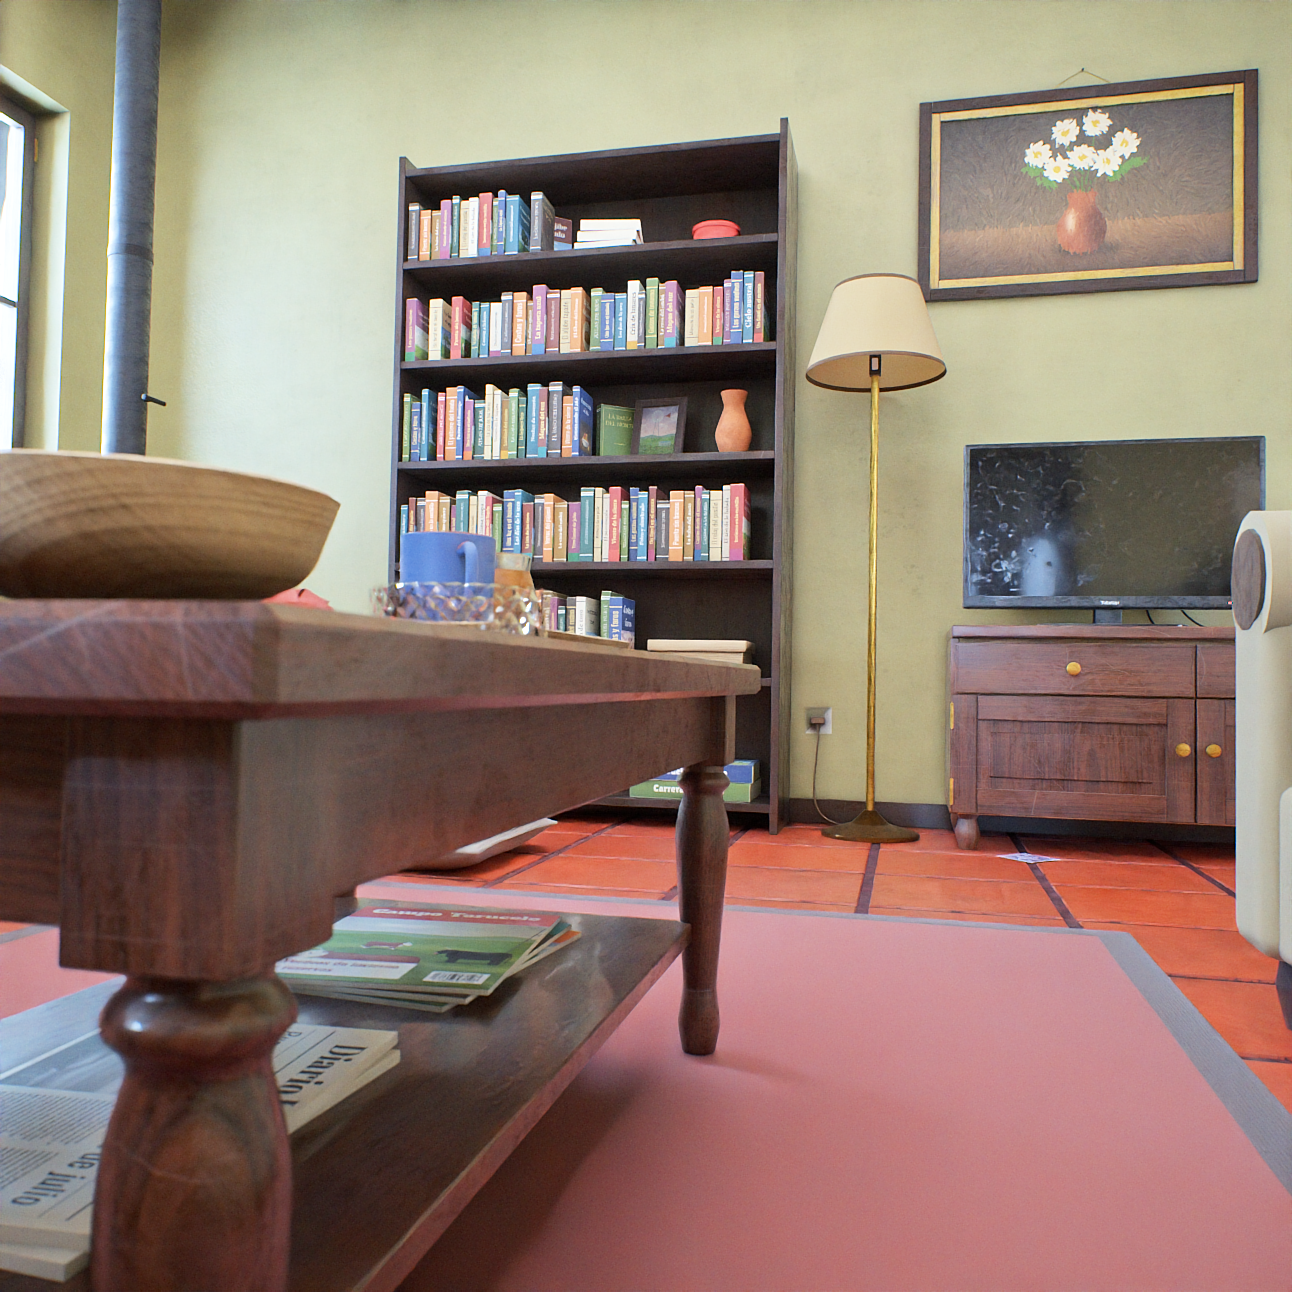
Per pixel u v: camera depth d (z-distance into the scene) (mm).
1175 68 3106
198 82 3864
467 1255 771
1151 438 3083
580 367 3243
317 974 908
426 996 875
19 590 423
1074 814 2686
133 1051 327
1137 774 2659
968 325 3212
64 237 3552
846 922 1873
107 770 331
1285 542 1288
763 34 3391
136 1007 332
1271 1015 1400
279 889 343
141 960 326
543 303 3208
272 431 3741
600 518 3150
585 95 3521
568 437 3190
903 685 3216
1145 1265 775
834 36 3338
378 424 3648
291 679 302
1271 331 3021
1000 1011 1376
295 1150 607
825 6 3349
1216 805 2612
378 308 3665
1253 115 3032
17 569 404
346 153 3715
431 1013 858
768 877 2323
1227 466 2807
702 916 1188
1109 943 1752
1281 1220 845
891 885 2258
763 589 3302
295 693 304
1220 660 2625
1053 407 3148
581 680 570
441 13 3652
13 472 385
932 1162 936
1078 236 3141
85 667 305
